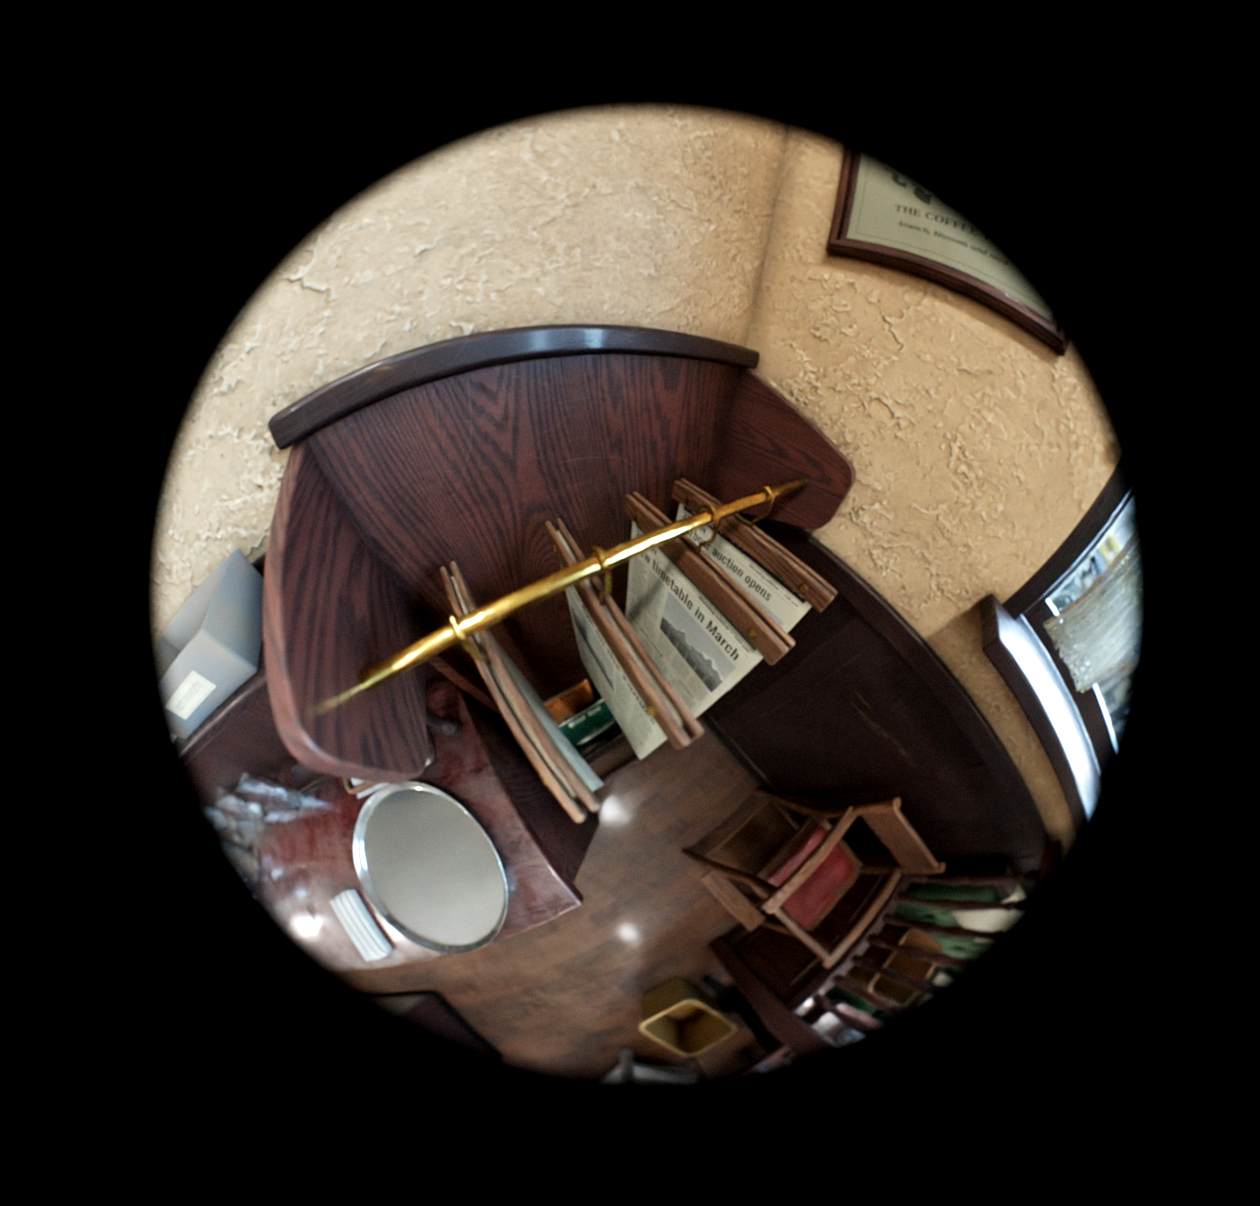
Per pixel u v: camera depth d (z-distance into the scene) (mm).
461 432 211
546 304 182
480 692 437
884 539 346
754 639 277
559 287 172
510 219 82
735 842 869
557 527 333
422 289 99
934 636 313
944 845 282
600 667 424
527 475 298
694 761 1108
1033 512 121
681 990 335
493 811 298
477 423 216
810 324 254
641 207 113
